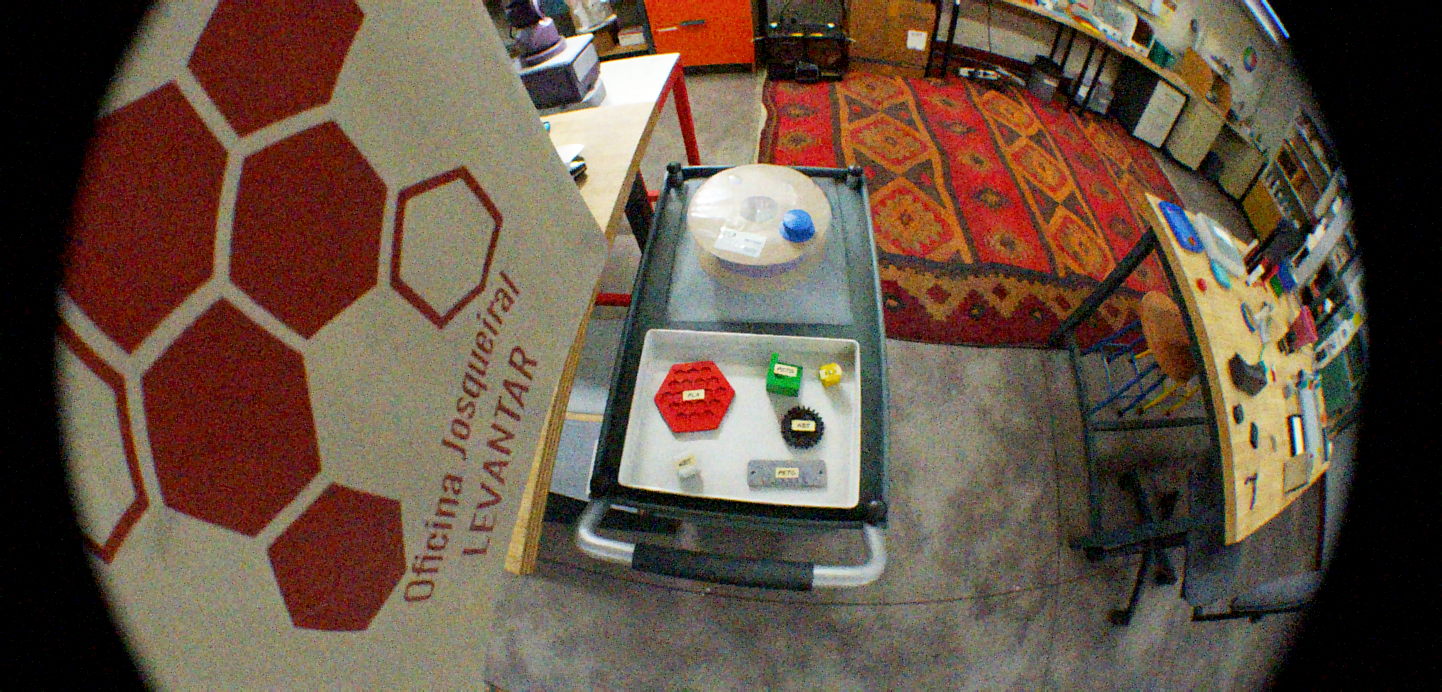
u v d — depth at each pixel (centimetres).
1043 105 190.1
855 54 201.9
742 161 181.1
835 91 202.3
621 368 53.0
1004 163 164.9
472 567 16.1
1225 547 35.4
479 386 16.9
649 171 186.3
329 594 7.6
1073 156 165.3
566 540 116.9
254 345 5.8
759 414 48.8
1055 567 88.5
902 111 189.1
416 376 12.6
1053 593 84.7
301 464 7.1
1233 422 32.1
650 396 51.6
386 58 8.1
